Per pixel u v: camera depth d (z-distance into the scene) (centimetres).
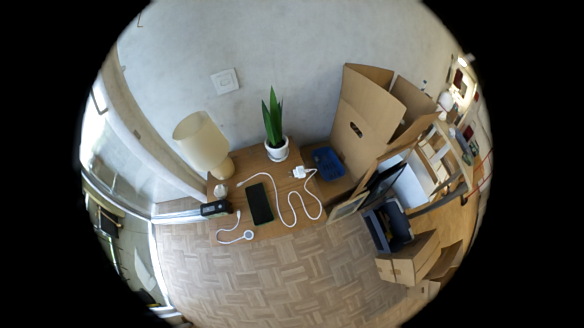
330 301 42.6
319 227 78.0
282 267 62.8
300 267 62.3
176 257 57.6
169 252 58.5
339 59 39.3
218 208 35.4
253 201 41.8
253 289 51.8
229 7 15.7
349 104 47.5
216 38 23.1
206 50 24.9
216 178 48.5
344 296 43.4
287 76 41.8
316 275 57.7
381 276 45.2
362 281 48.3
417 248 30.3
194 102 37.1
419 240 35.6
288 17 23.4
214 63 29.6
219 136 34.7
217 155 34.5
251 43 28.5
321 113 61.7
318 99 54.2
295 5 19.7
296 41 31.2
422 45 25.1
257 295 48.8
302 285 53.8
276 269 62.0
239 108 46.7
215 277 54.4
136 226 62.4
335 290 48.2
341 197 76.5
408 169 64.8
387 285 38.5
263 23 23.8
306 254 67.6
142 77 17.9
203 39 21.5
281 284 55.0
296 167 46.9
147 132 21.4
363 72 43.9
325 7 20.5
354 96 42.0
